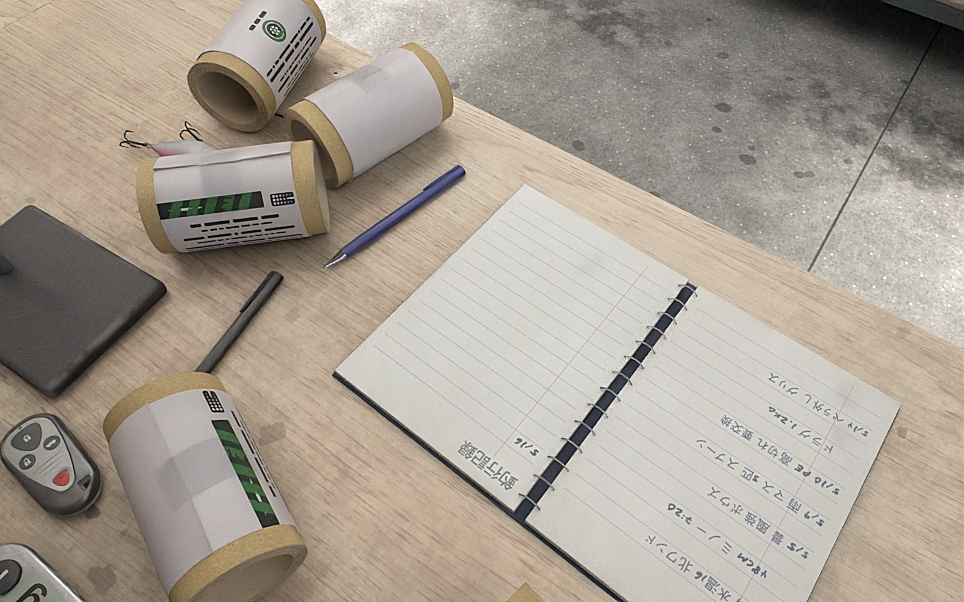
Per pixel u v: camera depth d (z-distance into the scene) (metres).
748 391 0.412
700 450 0.391
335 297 0.454
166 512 0.311
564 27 1.824
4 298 0.434
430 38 1.789
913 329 0.447
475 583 0.357
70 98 0.558
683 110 1.650
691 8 1.880
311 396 0.415
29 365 0.408
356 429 0.403
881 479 0.391
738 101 1.671
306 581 0.357
